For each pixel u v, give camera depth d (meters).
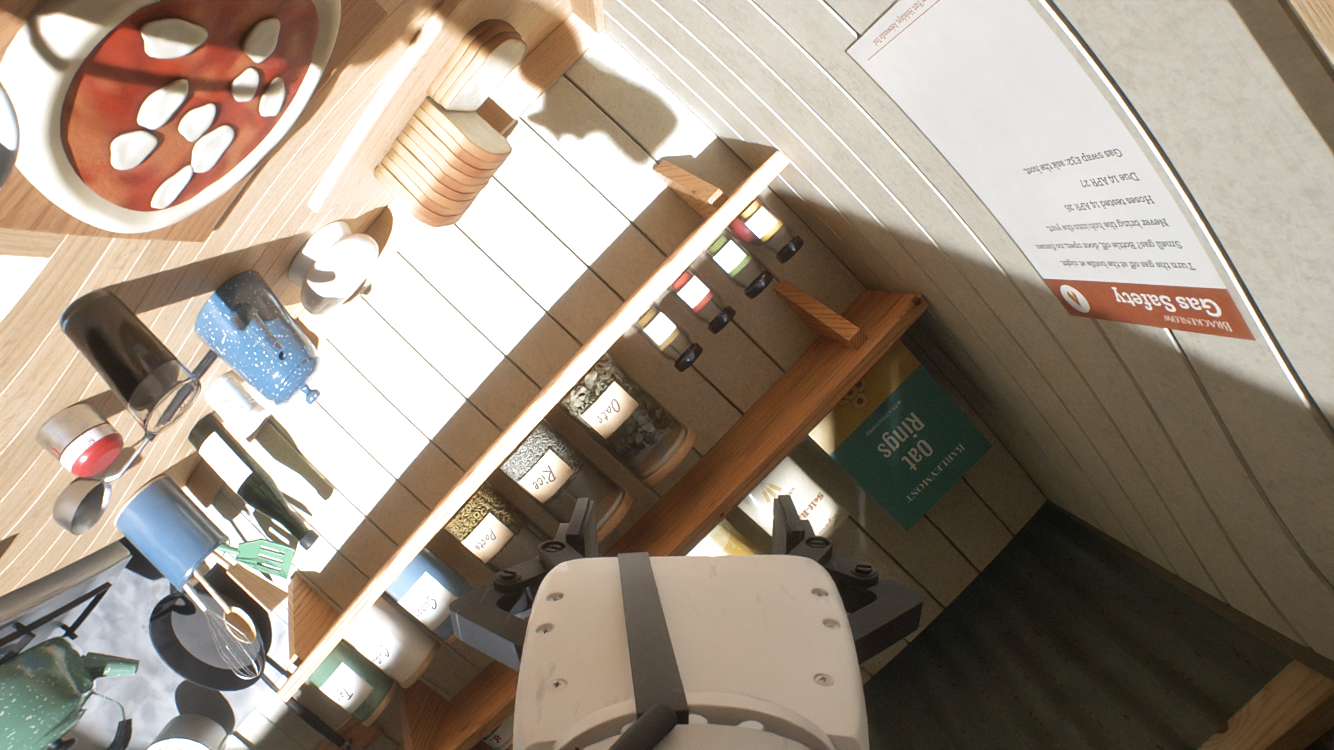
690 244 0.823
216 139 0.437
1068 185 0.381
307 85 0.497
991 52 0.339
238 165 0.498
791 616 0.183
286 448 1.018
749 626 0.177
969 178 0.491
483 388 1.029
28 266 0.391
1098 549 1.125
